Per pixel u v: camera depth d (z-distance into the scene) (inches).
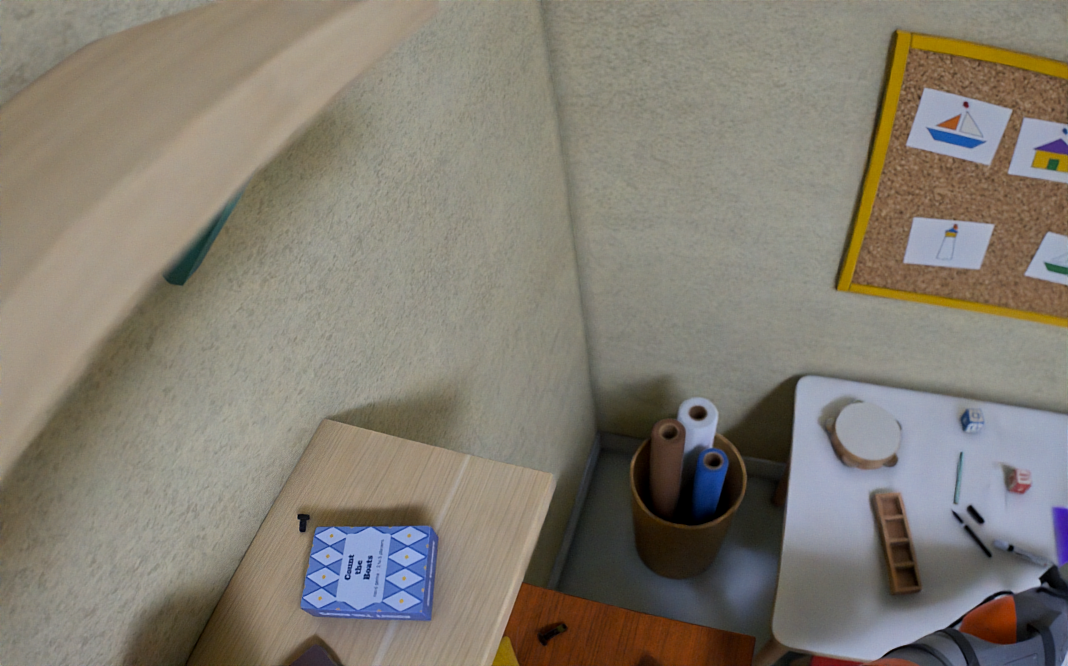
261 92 5.06
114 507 12.58
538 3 33.33
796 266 42.38
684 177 40.20
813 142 34.52
